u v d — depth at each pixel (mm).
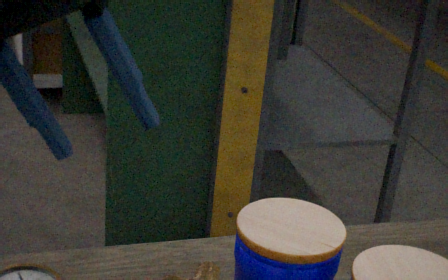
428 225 875
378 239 838
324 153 2904
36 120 576
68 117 2970
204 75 2013
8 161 2615
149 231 2208
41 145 2742
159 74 1974
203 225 2254
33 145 2736
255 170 2198
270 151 2875
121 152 2055
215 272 718
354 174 2774
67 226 2295
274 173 2722
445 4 5078
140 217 2176
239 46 1953
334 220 601
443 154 2998
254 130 2091
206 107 2062
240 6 1900
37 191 2458
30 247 2182
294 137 2228
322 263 566
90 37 2521
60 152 594
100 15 521
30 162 2623
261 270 569
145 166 2098
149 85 1981
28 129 2845
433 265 558
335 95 2551
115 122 2006
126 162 2074
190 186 2173
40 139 2783
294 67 2754
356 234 843
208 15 1933
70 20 2659
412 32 4430
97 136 2848
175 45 1947
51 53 2974
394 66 3869
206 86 2030
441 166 2902
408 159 2928
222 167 2120
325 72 2739
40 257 749
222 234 2236
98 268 742
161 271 748
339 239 577
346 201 2593
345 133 2287
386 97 3479
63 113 2990
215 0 1918
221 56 2000
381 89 3563
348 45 4100
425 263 559
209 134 2106
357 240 832
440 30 4523
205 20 1937
